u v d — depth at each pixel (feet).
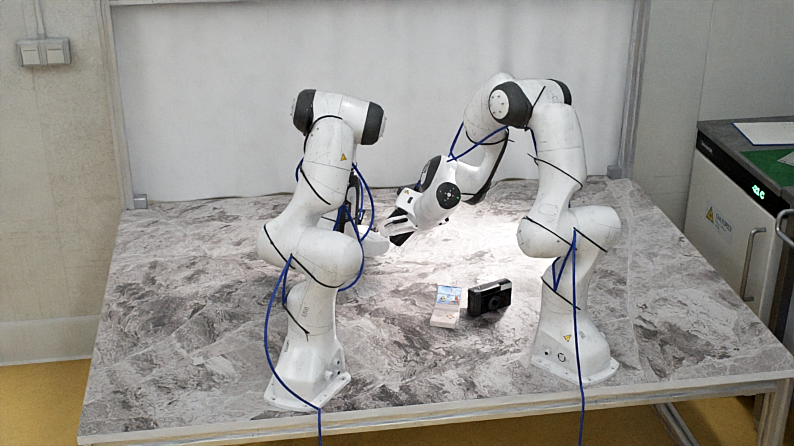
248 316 8.922
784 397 8.389
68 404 12.037
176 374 8.128
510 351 8.440
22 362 12.790
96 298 12.676
